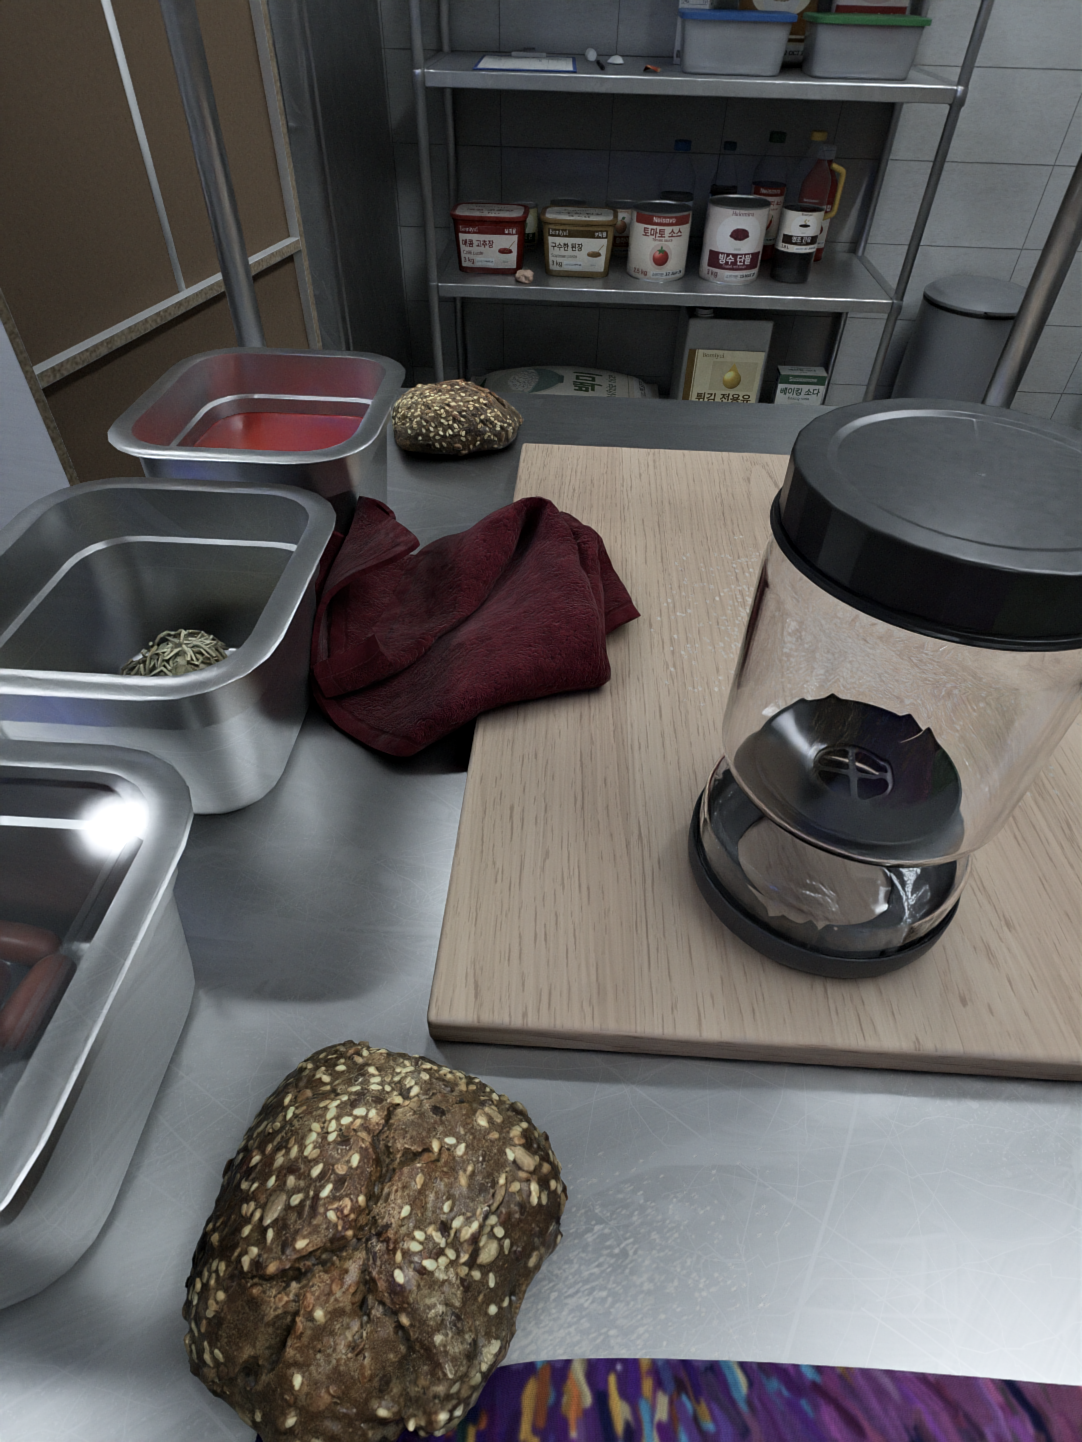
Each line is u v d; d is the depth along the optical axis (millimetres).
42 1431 232
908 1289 261
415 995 331
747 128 2154
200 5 954
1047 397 2592
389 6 2025
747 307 2029
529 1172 261
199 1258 245
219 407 583
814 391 2327
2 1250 218
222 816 396
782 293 2027
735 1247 269
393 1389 224
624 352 2569
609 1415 236
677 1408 237
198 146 630
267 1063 309
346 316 1875
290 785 412
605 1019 306
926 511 211
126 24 859
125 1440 231
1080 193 620
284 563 450
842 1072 311
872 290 2061
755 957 326
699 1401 238
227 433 571
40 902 331
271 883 369
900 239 2312
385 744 422
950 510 211
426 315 2526
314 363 574
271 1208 239
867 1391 241
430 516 609
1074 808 387
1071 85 2056
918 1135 295
